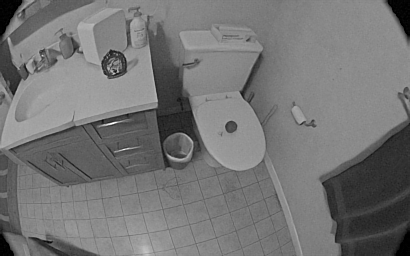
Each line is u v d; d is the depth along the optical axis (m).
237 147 0.935
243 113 1.054
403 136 0.243
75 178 0.904
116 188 1.150
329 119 0.736
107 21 0.456
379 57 0.332
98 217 1.008
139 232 1.026
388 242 0.221
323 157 0.814
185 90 1.048
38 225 0.765
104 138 0.661
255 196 1.280
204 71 0.944
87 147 0.668
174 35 0.879
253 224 1.167
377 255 0.248
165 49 0.949
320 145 0.829
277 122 1.195
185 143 1.237
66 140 0.565
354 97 0.547
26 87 0.494
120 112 0.522
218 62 0.909
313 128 0.866
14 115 0.406
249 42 0.868
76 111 0.479
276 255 1.042
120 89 0.547
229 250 1.049
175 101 1.416
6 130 0.356
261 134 1.003
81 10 0.493
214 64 0.915
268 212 1.224
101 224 0.987
